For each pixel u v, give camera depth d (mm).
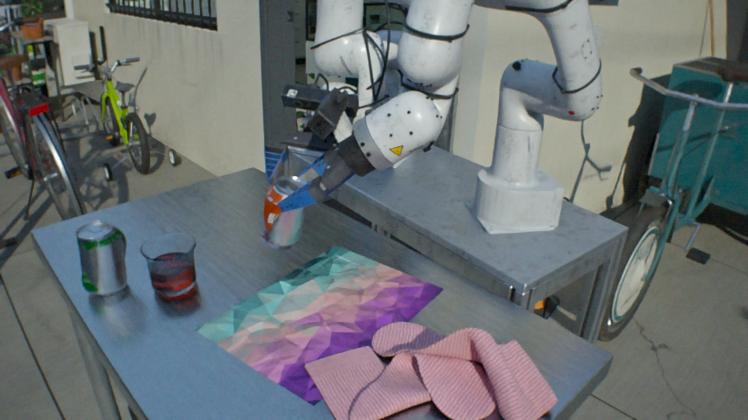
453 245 871
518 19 1740
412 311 748
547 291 823
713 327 2046
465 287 807
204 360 642
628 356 1897
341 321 723
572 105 760
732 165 2435
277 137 2765
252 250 887
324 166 801
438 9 647
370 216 1047
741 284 2344
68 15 4869
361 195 1050
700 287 2322
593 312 1001
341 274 829
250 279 808
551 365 650
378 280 817
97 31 4436
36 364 1745
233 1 2660
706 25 3374
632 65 2582
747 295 2258
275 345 673
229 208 1027
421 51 657
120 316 710
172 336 679
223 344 670
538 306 2148
